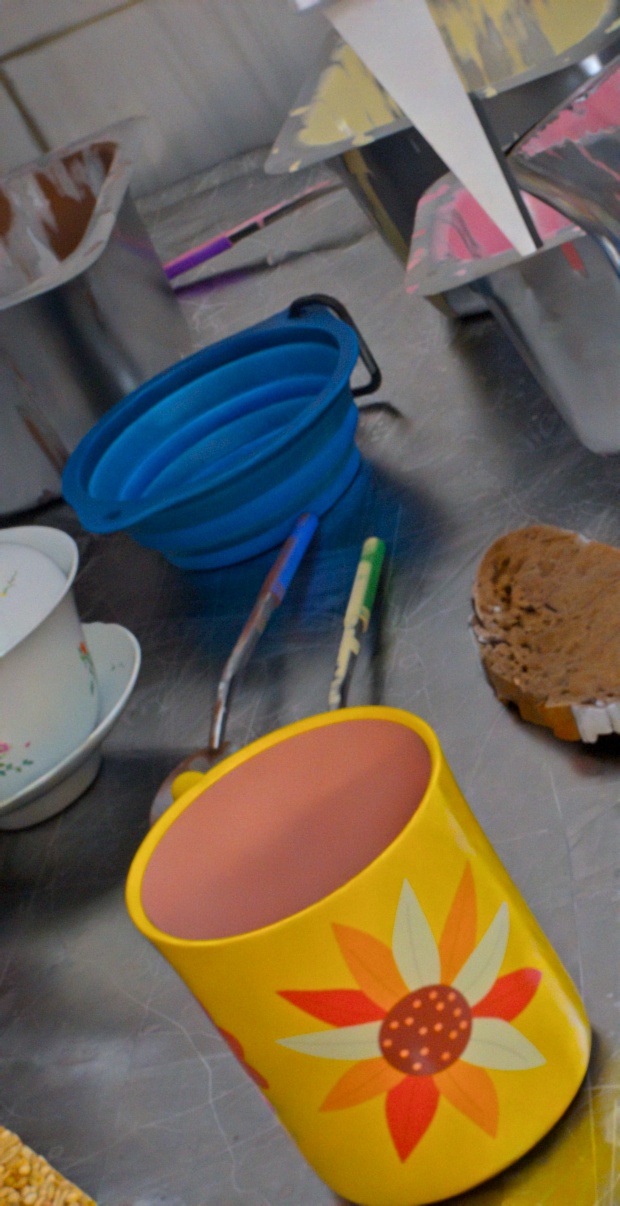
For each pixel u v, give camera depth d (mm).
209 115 1444
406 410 1086
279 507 1021
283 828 712
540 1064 679
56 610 896
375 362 1098
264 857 712
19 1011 844
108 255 1141
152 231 1402
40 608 898
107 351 1125
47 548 943
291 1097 668
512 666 860
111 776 942
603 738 828
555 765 828
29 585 902
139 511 1001
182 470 1101
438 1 1189
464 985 658
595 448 968
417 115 525
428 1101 663
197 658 988
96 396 1128
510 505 980
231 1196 724
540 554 911
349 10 518
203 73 1431
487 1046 666
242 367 1103
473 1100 667
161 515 1014
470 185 530
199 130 1449
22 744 904
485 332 1116
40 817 933
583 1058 695
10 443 1136
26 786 917
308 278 1252
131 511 1004
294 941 633
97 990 835
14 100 1444
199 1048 786
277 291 1255
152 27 1418
